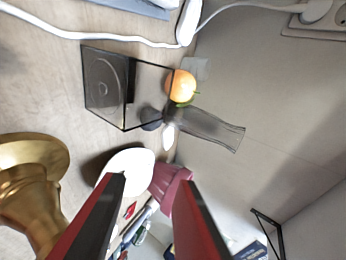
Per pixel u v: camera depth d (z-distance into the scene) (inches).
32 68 4.26
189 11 9.19
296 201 14.70
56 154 5.41
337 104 10.09
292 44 10.13
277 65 11.08
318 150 11.83
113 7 5.48
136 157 10.64
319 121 11.03
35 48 4.16
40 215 3.55
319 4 7.92
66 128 5.84
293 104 11.52
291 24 9.33
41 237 3.20
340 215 10.59
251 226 19.86
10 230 5.47
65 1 4.33
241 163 16.59
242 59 12.25
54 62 4.67
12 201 3.55
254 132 14.24
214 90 14.82
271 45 10.80
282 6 8.92
